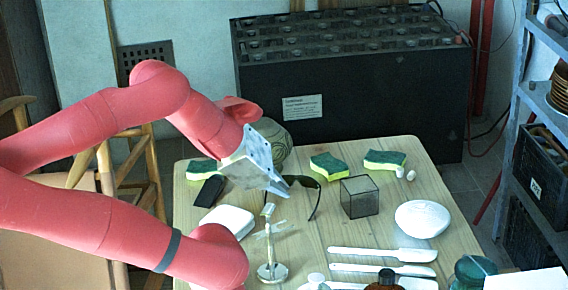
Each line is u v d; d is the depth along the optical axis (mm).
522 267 2600
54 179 1837
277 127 1830
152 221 1030
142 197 2221
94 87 3288
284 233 1689
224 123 1085
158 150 3610
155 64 997
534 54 2962
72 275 1938
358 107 2954
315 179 1871
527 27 2174
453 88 2939
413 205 1684
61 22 3094
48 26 3096
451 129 3070
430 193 1783
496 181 2747
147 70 989
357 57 2805
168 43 3359
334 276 1549
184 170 1958
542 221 2313
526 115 3166
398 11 3247
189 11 3271
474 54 3420
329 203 1777
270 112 2925
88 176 1831
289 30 3068
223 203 1811
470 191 3113
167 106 986
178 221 1761
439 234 1643
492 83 3529
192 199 1837
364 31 2993
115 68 3280
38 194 912
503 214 2956
